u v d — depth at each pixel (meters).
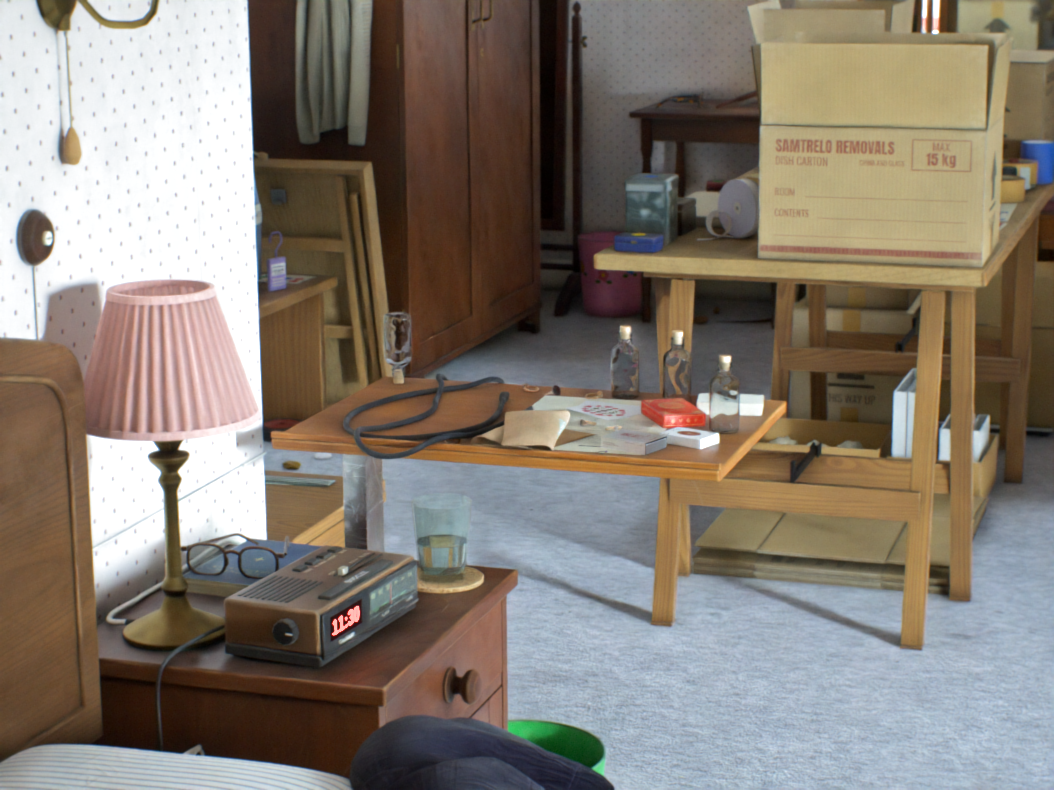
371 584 2.516
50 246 2.437
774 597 4.670
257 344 3.003
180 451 2.501
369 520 3.097
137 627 2.526
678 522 4.491
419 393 3.150
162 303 2.403
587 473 5.677
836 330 6.078
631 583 4.773
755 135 7.393
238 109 2.904
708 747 3.857
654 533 5.142
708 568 4.823
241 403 2.455
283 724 2.431
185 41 2.750
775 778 3.720
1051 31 7.434
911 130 4.106
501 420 3.002
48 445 2.320
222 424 2.428
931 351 4.331
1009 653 4.316
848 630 4.458
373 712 2.393
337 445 2.890
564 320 7.701
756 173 5.510
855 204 4.166
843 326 6.068
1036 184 5.259
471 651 2.668
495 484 5.580
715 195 4.953
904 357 5.625
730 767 3.768
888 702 4.062
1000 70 4.144
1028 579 4.775
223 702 2.449
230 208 2.899
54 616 2.353
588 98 8.094
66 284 2.511
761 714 4.009
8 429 2.243
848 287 6.076
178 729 2.475
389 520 5.269
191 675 2.440
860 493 4.367
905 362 5.627
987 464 5.375
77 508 2.386
